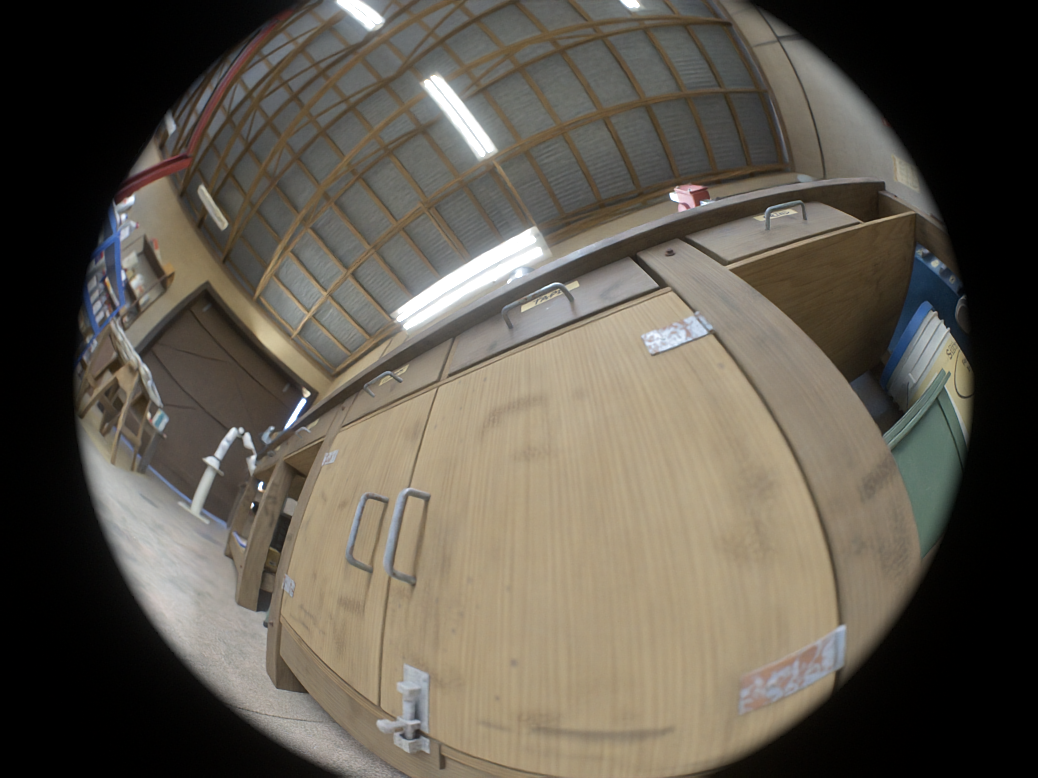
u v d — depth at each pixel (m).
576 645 0.108
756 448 0.136
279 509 0.681
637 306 0.305
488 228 3.880
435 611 0.163
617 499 0.172
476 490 0.242
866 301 0.223
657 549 0.133
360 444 0.443
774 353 0.164
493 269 1.561
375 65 1.489
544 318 0.392
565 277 0.442
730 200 0.313
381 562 0.227
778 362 0.158
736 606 0.079
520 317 0.434
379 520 0.277
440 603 0.168
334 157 2.433
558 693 0.082
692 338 0.227
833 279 0.224
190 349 1.980
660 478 0.165
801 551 0.074
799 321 0.299
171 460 1.282
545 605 0.139
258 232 2.657
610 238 0.412
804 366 0.139
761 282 0.265
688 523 0.134
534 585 0.153
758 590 0.077
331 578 0.237
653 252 0.370
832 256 0.197
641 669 0.078
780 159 1.583
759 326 0.188
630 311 0.305
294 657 0.138
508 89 2.077
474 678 0.106
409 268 4.012
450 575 0.186
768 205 0.281
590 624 0.116
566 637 0.115
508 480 0.233
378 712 0.075
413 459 0.326
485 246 4.073
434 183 3.218
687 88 1.444
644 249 0.393
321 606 0.205
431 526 0.235
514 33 1.248
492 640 0.130
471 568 0.184
